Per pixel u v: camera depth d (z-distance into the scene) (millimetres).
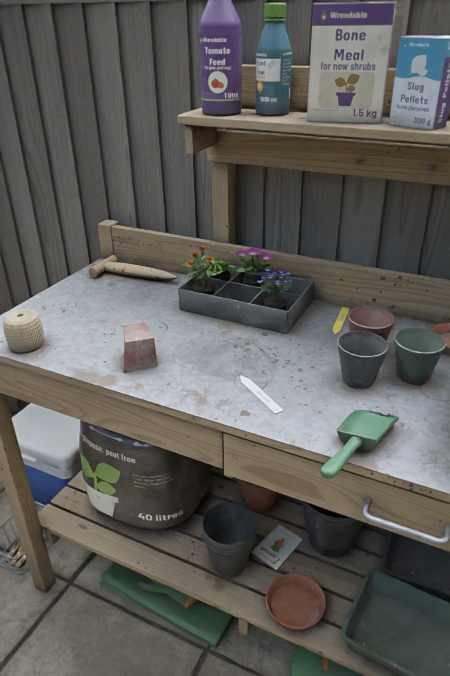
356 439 854
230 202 1338
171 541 1465
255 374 1057
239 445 946
